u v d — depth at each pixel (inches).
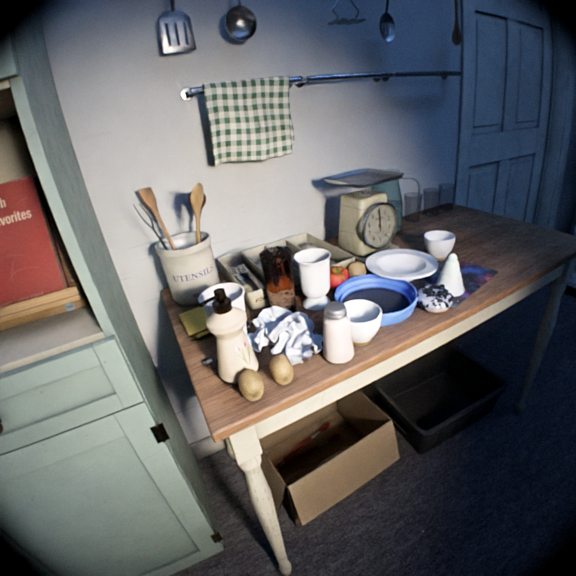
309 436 52.59
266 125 33.47
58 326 22.74
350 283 31.99
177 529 31.83
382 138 44.21
